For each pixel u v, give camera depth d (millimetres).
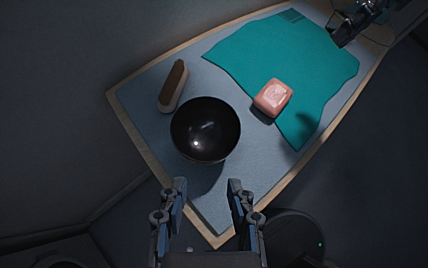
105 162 640
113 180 821
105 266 877
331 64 433
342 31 195
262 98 346
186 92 377
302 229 838
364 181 1190
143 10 289
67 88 298
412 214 1087
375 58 473
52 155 389
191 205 313
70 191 586
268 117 365
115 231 1015
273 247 805
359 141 1309
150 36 357
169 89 327
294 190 1160
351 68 433
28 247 574
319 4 581
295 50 438
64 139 390
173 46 435
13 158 286
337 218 1092
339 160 1244
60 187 515
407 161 1265
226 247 1024
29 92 234
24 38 170
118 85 393
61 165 446
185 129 318
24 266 439
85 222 971
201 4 369
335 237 1045
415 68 1797
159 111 360
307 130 356
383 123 1393
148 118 354
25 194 388
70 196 611
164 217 108
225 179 320
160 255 78
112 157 654
